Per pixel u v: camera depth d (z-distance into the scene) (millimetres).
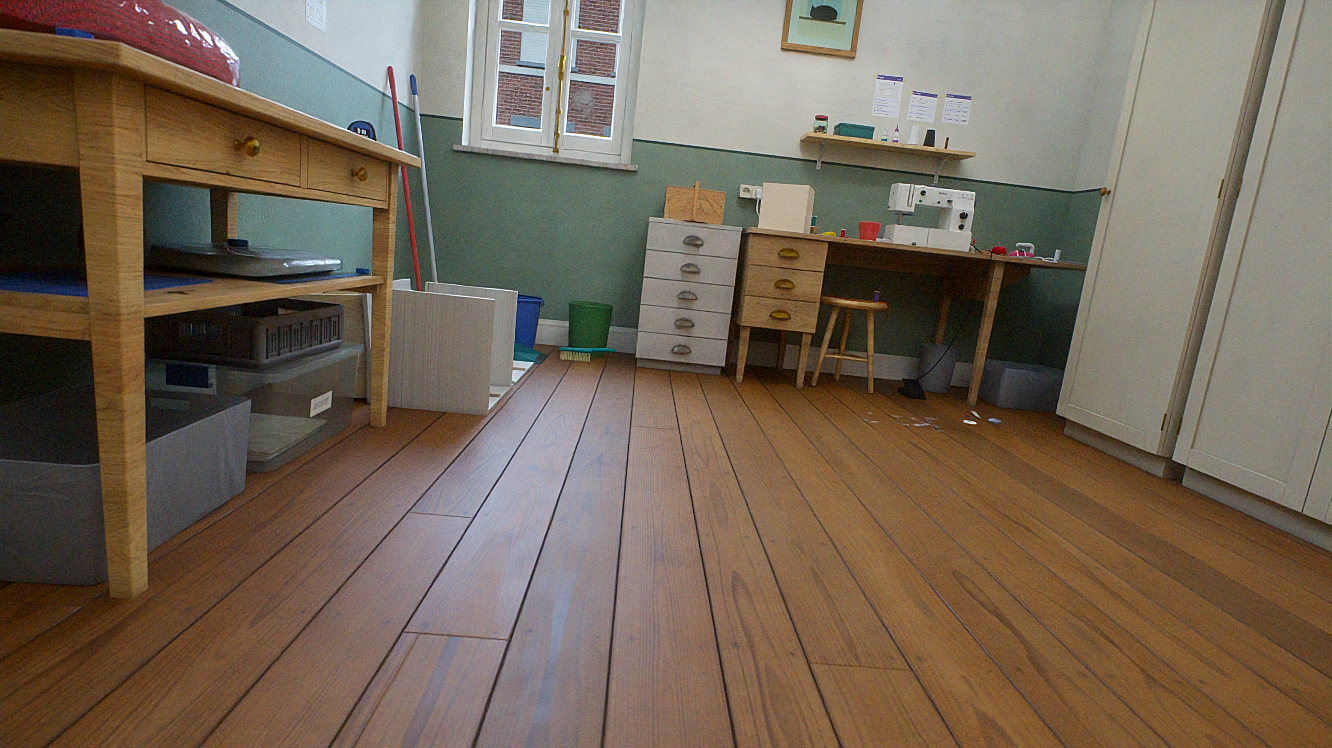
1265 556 1670
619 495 1610
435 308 2097
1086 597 1338
